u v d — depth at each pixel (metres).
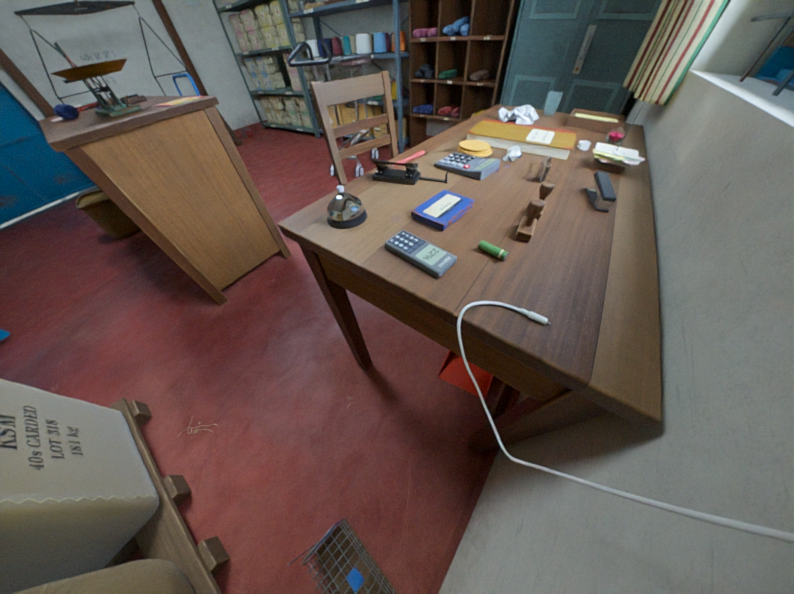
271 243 1.426
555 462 0.375
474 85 1.925
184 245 1.043
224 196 1.096
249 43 3.024
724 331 0.201
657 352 0.249
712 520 0.093
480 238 0.394
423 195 0.499
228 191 1.101
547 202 0.433
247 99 3.610
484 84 1.878
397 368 1.034
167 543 0.608
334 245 0.398
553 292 0.312
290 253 1.568
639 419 0.219
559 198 0.476
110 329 1.234
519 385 0.361
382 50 2.150
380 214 0.456
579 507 0.269
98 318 1.292
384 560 0.645
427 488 0.755
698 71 0.606
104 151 0.713
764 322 0.169
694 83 0.543
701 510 0.150
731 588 0.114
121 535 0.565
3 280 1.605
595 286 0.316
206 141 0.940
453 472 0.781
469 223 0.424
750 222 0.222
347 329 0.739
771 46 0.512
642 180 0.528
